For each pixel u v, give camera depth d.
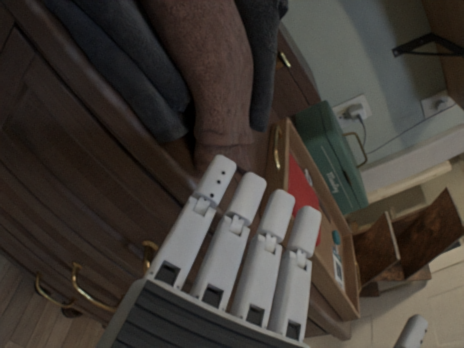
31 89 0.193
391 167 0.722
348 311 0.380
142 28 0.157
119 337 0.059
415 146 0.665
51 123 0.222
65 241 0.374
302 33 0.556
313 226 0.149
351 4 0.485
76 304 0.643
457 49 0.378
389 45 0.522
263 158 0.352
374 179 0.762
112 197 0.269
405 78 0.563
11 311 0.592
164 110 0.176
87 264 0.404
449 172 3.629
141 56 0.159
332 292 0.348
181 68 0.171
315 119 0.550
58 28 0.143
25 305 0.640
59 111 0.203
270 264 0.124
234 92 0.191
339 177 0.538
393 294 1.203
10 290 0.619
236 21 0.196
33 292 0.685
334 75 0.606
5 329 0.553
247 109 0.246
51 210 0.319
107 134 0.213
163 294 0.079
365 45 0.539
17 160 0.259
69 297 0.602
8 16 0.149
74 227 0.329
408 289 1.160
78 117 0.205
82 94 0.171
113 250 0.342
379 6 0.469
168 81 0.171
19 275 0.668
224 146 0.220
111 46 0.156
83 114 0.202
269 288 0.114
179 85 0.176
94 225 0.309
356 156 0.742
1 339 0.532
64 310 0.727
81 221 0.311
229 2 0.186
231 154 0.241
